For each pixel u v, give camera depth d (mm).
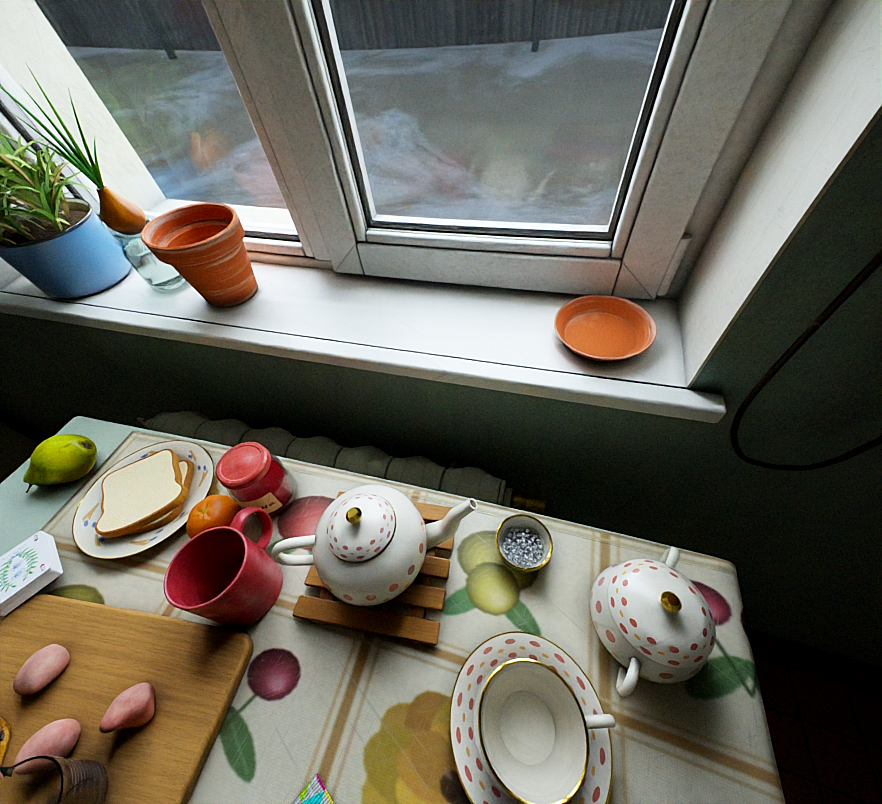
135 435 666
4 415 1341
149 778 391
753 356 416
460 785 376
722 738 381
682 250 494
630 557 478
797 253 334
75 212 696
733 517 656
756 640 1025
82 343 807
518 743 379
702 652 350
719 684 402
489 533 509
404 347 558
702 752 377
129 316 658
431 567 476
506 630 443
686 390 468
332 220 595
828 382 418
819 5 348
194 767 392
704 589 451
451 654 435
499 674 383
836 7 338
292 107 492
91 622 479
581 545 491
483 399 595
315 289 663
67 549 556
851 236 317
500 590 468
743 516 646
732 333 402
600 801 349
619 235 505
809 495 563
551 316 568
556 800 322
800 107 352
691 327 489
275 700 428
